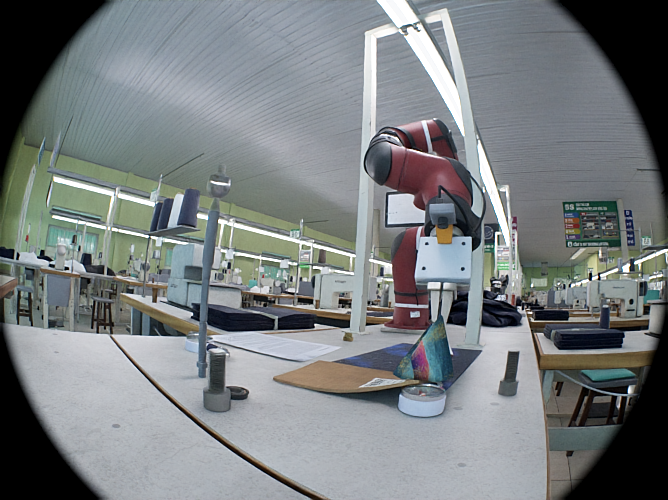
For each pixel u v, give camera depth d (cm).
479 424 25.6
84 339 38.1
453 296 40.9
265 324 89.4
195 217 113.4
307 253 776.2
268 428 24.7
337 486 16.0
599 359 47.7
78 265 326.7
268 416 27.6
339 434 24.9
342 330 107.1
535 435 20.2
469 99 87.1
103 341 40.8
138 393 25.4
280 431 24.4
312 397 35.1
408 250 107.7
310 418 28.3
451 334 105.4
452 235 44.6
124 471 11.9
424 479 16.5
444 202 46.5
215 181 38.8
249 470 16.8
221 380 27.7
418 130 83.0
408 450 21.5
